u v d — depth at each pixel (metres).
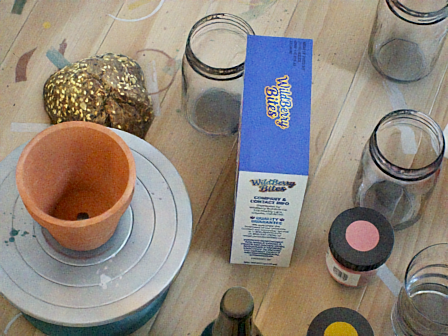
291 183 1.047
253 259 1.197
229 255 1.214
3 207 1.106
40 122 1.277
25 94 1.293
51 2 1.349
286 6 1.357
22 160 1.024
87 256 1.087
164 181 1.124
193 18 1.345
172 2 1.354
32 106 1.286
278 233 1.139
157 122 1.282
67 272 1.079
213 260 1.211
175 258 1.089
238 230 1.139
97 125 1.042
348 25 1.348
